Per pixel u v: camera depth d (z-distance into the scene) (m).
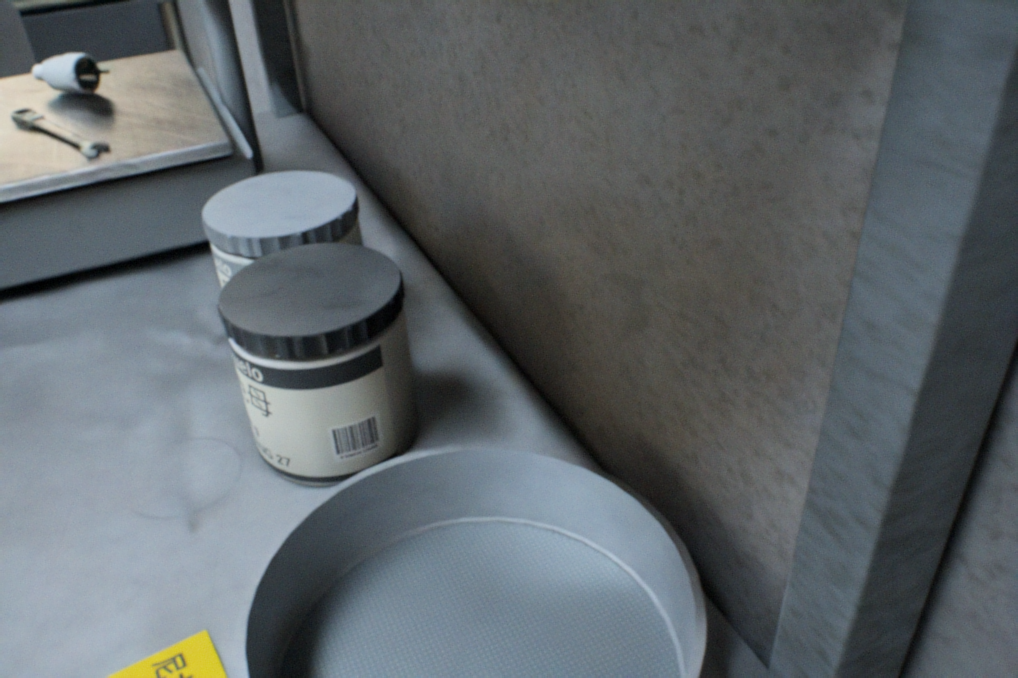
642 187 0.408
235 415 0.590
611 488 0.444
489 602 0.449
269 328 0.470
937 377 0.223
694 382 0.413
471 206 0.635
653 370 0.447
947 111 0.192
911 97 0.199
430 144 0.683
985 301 0.215
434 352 0.640
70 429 0.586
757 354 0.360
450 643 0.432
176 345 0.664
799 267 0.321
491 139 0.563
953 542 0.287
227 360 0.644
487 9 0.513
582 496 0.463
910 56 0.197
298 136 1.018
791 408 0.349
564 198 0.488
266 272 0.521
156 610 0.457
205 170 0.742
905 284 0.217
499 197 0.579
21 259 0.714
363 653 0.427
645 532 0.433
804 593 0.296
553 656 0.420
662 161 0.386
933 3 0.187
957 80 0.187
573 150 0.462
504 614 0.442
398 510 0.478
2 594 0.470
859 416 0.246
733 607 0.438
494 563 0.470
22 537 0.504
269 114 1.086
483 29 0.526
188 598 0.462
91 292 0.738
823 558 0.280
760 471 0.382
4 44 1.183
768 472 0.376
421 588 0.458
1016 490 0.258
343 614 0.447
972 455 0.252
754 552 0.405
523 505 0.487
